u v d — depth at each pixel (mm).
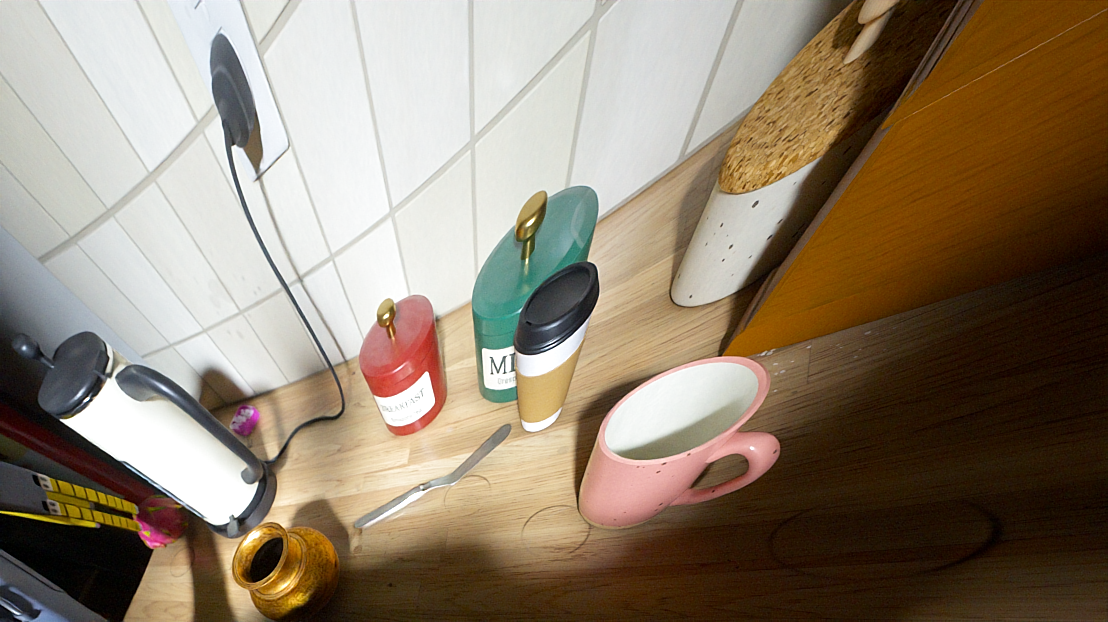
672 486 248
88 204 513
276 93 398
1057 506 233
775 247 313
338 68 379
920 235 259
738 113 383
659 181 405
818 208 303
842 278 274
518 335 301
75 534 1879
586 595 300
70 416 403
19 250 600
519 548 343
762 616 252
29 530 1892
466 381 450
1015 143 237
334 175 423
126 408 409
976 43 220
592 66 364
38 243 573
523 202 416
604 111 378
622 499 263
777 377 299
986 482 243
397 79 376
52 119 465
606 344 374
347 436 532
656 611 275
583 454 345
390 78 377
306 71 385
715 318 335
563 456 354
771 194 292
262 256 494
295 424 608
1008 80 226
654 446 293
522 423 381
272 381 655
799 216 302
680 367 240
